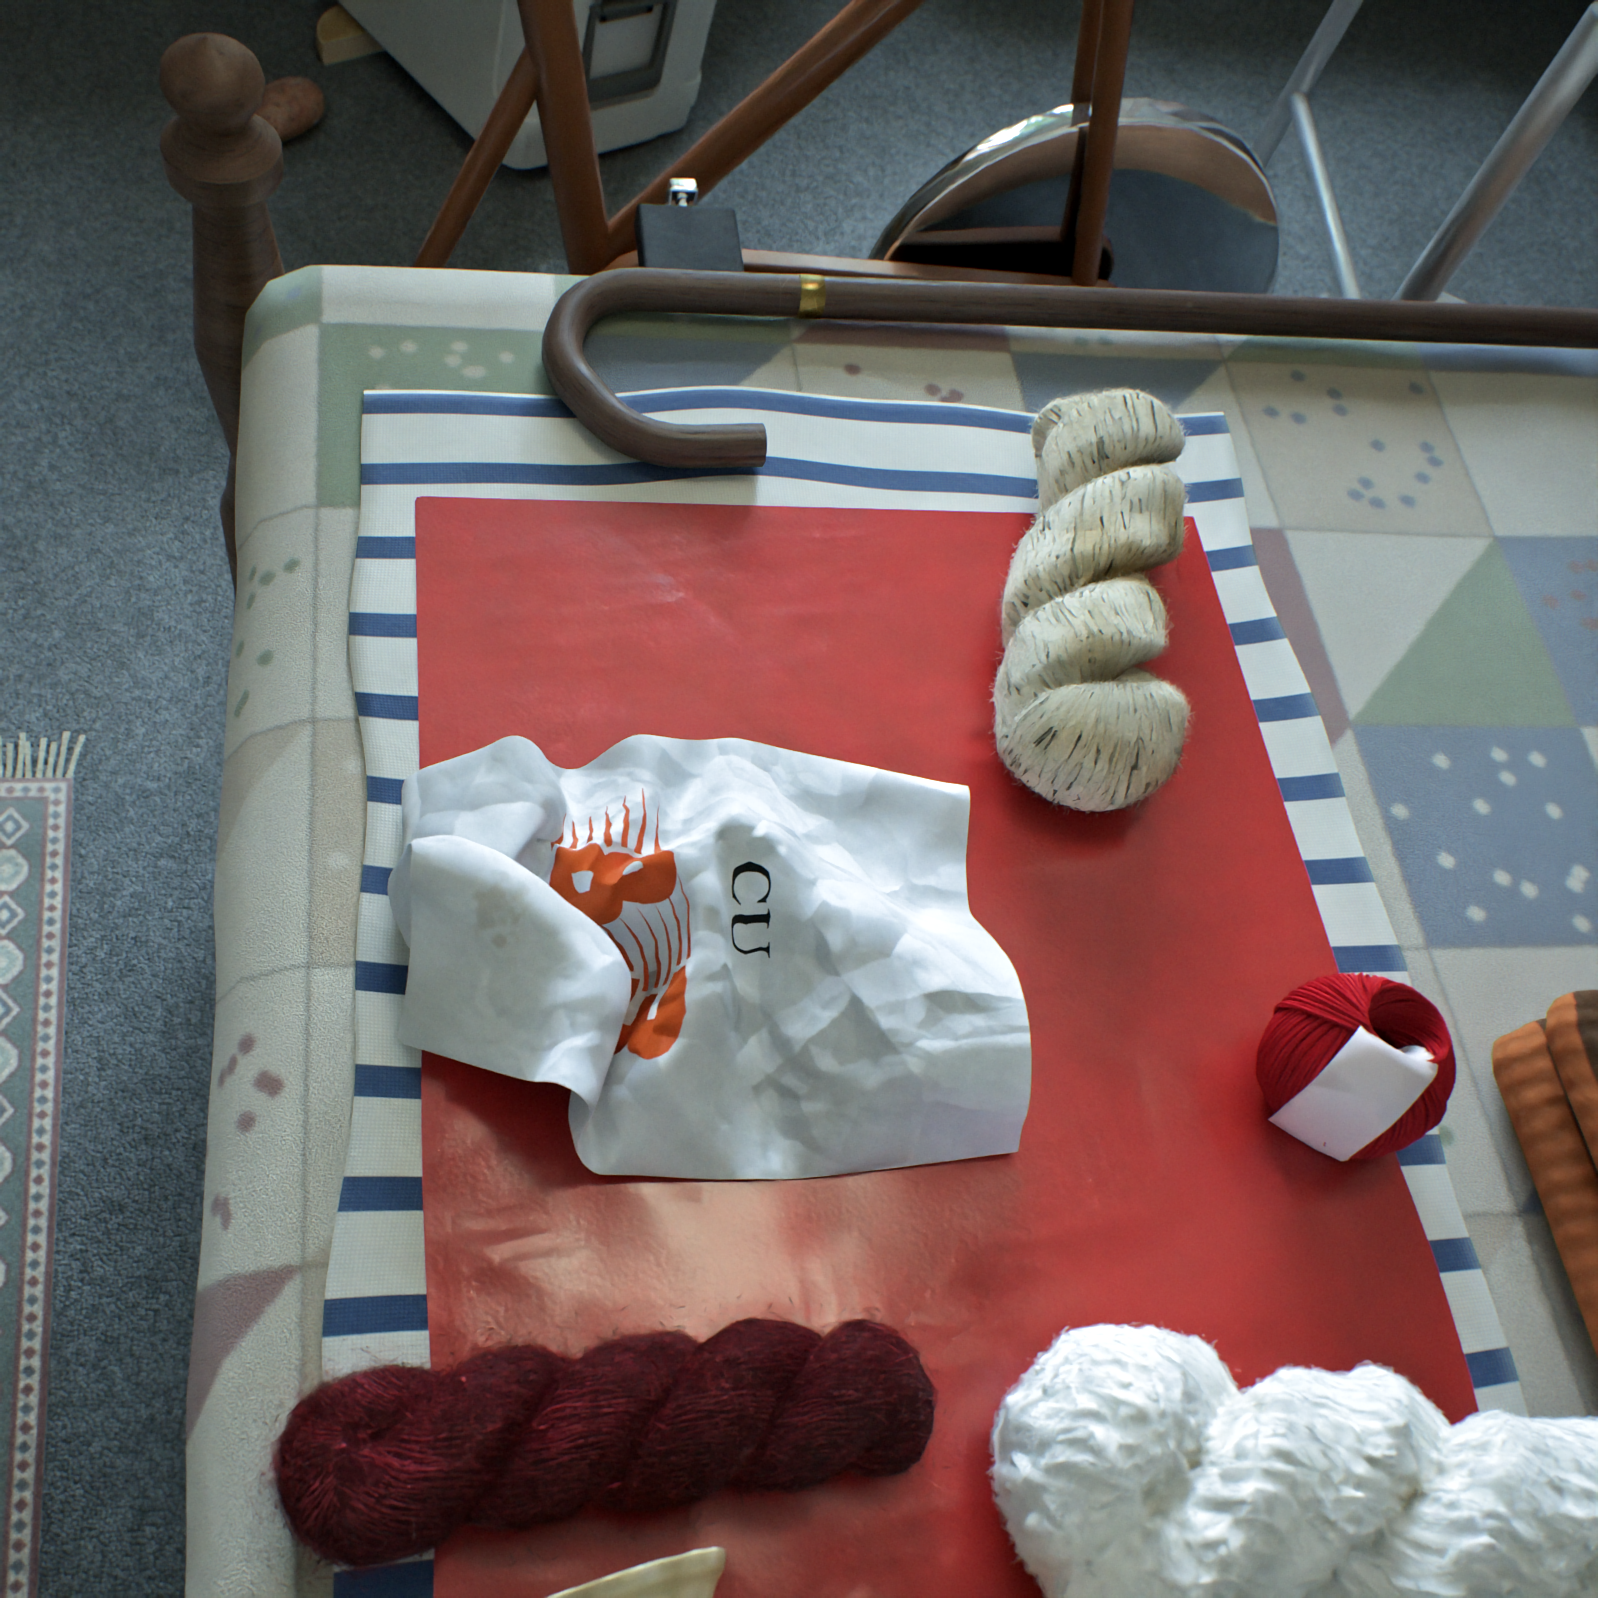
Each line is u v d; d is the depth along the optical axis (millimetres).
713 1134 628
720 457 794
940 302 864
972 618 784
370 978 654
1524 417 909
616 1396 537
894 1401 555
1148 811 742
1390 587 833
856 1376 551
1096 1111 665
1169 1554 518
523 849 647
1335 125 2109
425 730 713
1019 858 720
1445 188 2073
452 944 609
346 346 822
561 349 806
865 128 1984
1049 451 791
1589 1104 628
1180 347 902
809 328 871
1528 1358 640
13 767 1409
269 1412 574
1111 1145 659
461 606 749
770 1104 644
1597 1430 569
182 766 1431
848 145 1964
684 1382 545
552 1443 528
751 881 659
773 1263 617
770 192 1904
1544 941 737
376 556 757
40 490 1558
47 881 1352
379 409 802
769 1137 640
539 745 717
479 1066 610
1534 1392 633
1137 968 701
